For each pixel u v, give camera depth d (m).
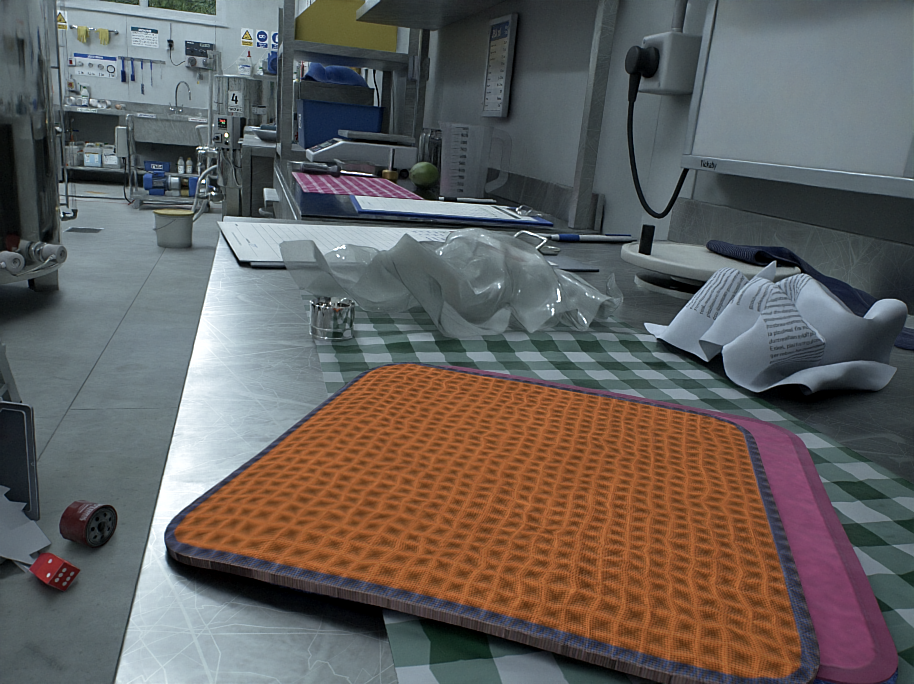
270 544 0.198
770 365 0.386
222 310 0.448
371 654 0.172
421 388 0.323
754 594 0.192
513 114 1.628
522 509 0.227
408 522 0.213
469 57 1.958
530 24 1.534
